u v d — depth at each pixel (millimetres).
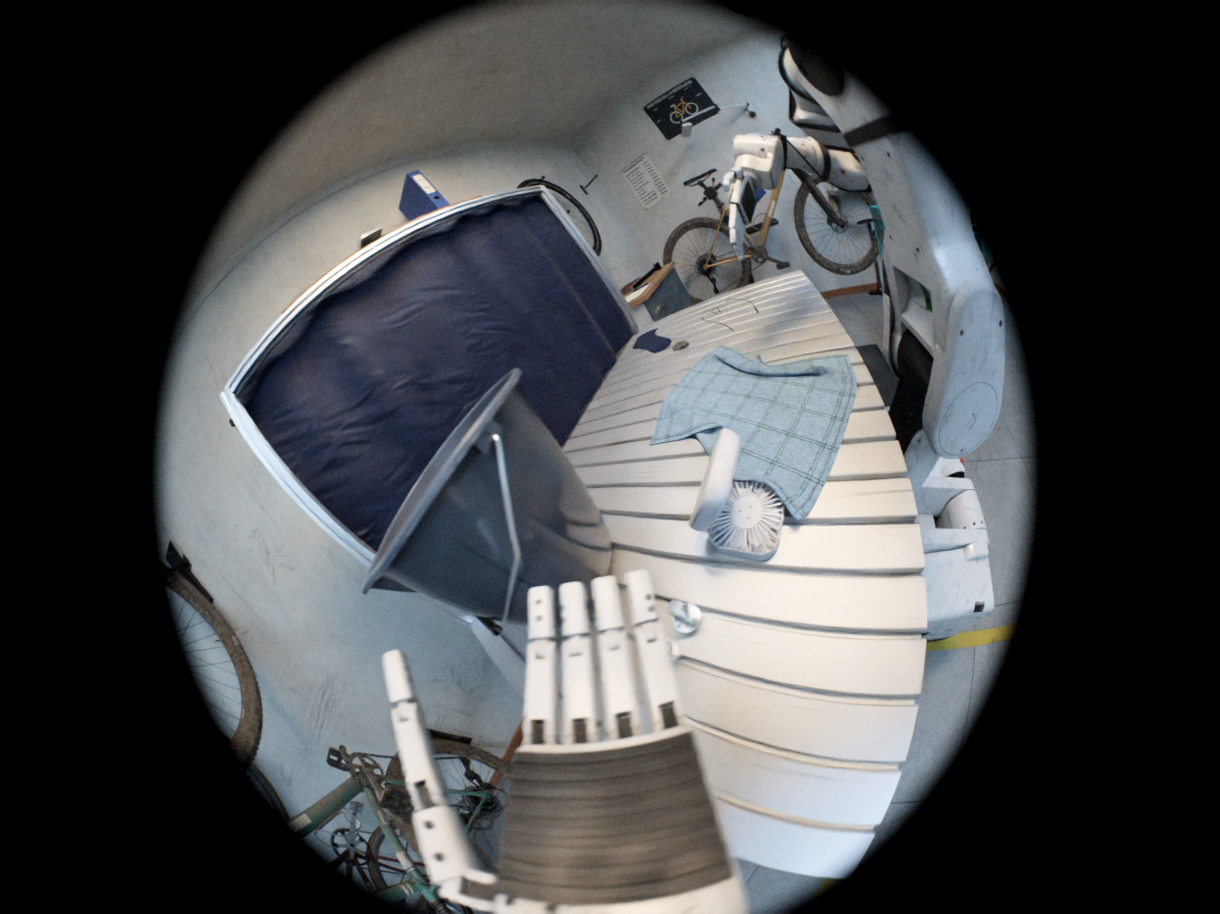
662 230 1810
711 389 471
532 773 55
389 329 413
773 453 298
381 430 420
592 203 1512
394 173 486
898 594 105
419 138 426
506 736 873
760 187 262
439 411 511
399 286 413
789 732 111
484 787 464
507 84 377
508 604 229
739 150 219
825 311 364
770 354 415
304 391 275
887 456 170
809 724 104
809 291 439
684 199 1475
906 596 96
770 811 70
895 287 137
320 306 267
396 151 401
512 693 945
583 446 671
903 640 80
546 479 256
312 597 432
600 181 1594
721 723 156
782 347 402
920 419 166
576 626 122
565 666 106
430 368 501
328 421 323
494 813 386
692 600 262
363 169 344
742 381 424
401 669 88
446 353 526
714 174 1169
